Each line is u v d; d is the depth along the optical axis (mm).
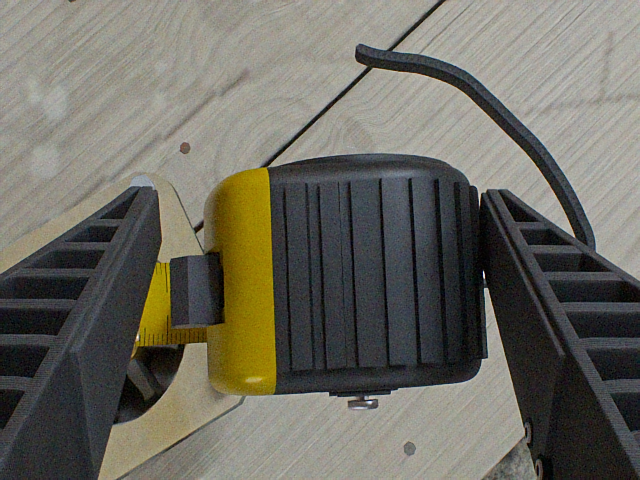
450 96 453
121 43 464
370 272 135
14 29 467
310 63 459
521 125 187
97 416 111
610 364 103
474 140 448
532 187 442
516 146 447
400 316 134
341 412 423
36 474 90
